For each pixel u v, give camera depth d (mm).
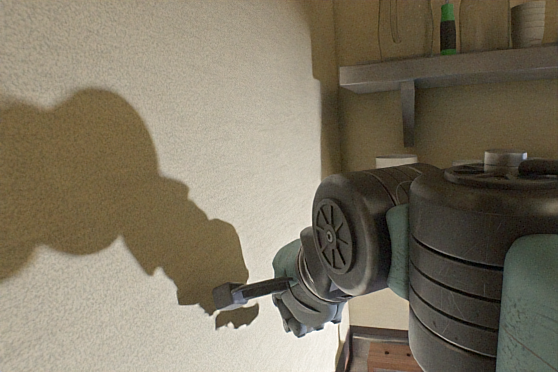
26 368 169
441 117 848
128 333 226
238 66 382
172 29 276
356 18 866
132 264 232
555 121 783
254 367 404
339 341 860
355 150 916
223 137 348
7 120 160
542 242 107
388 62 630
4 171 159
